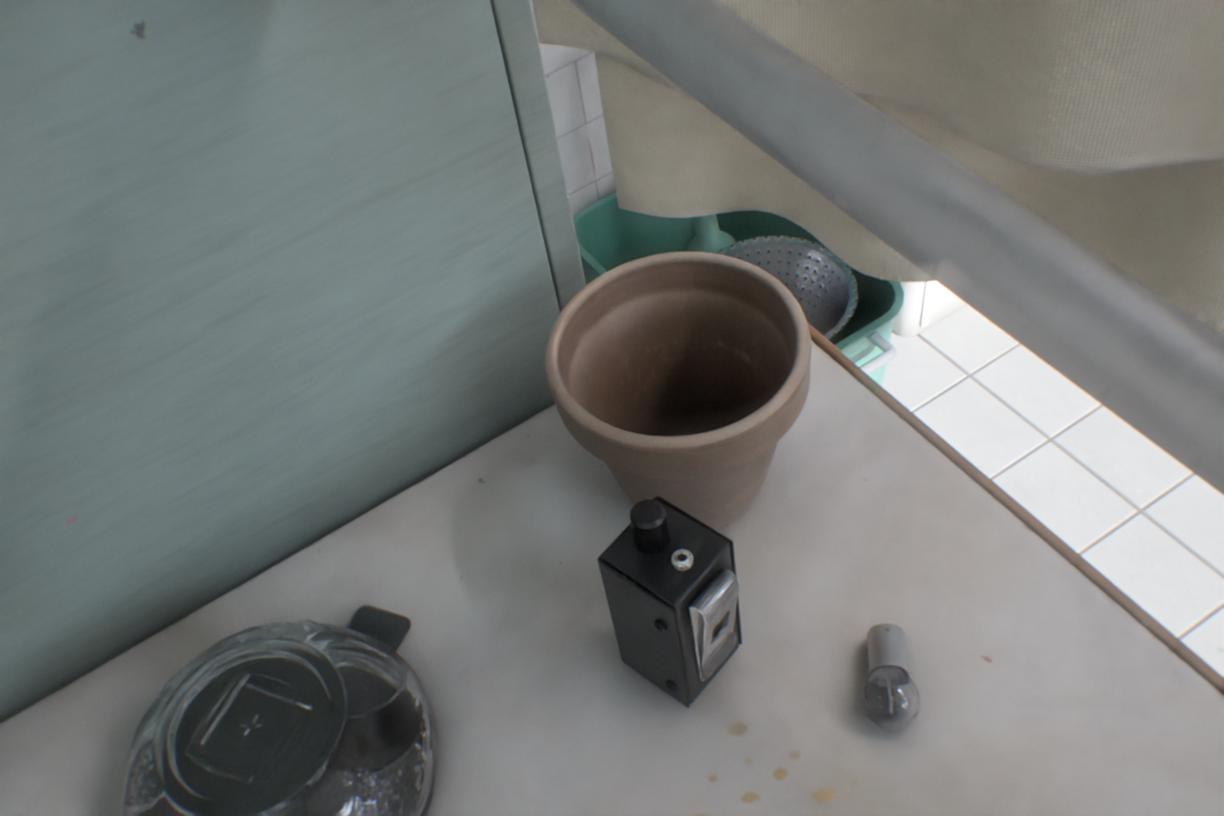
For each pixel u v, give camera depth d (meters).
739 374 0.570
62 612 0.541
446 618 0.558
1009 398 1.725
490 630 0.551
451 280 0.546
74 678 0.570
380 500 0.612
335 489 0.588
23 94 0.394
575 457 0.608
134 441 0.504
